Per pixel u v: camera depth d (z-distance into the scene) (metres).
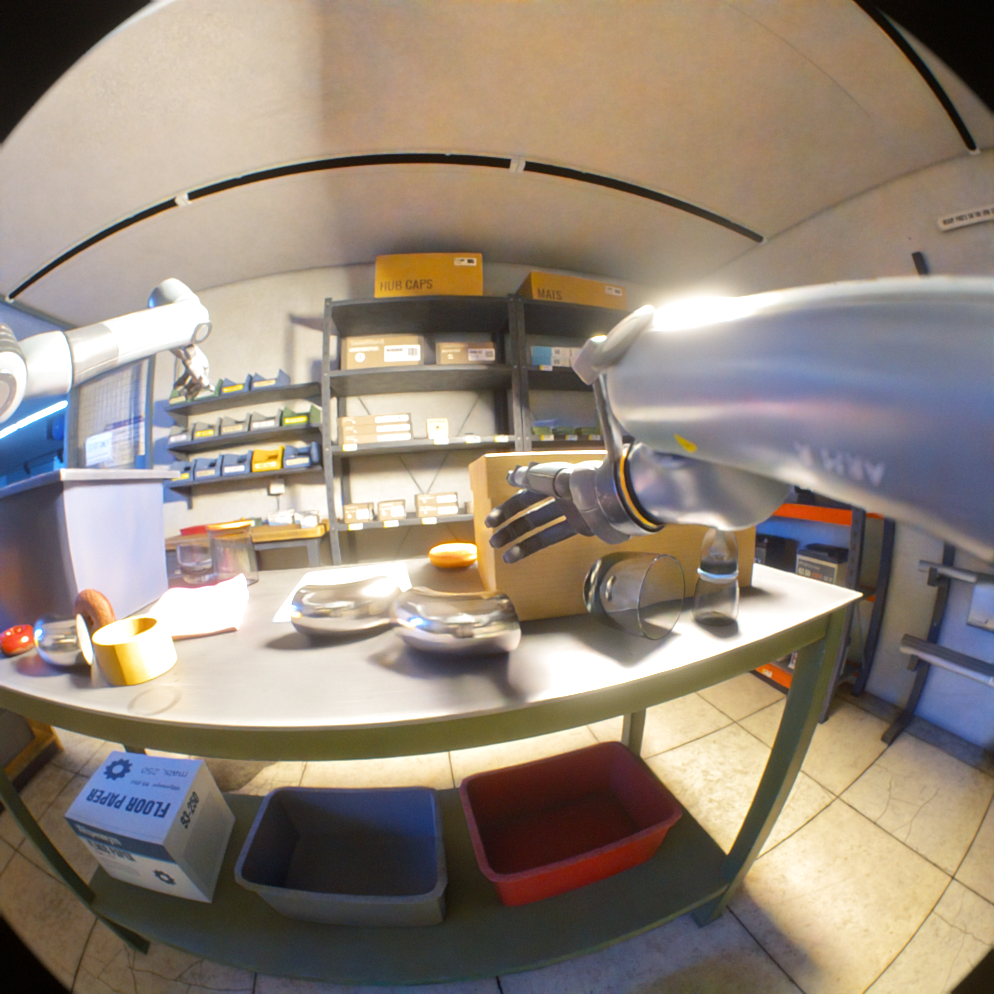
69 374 0.204
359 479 2.081
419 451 2.074
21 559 0.243
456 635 0.330
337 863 0.598
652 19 0.326
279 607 0.511
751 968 0.336
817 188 0.912
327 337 1.522
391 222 1.527
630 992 0.375
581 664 0.333
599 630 0.406
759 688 1.548
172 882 0.344
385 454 2.080
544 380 2.002
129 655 0.242
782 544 1.648
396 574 0.697
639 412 0.155
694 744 1.264
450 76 0.641
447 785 1.170
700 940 0.474
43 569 0.265
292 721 0.241
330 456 1.607
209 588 0.542
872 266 0.939
